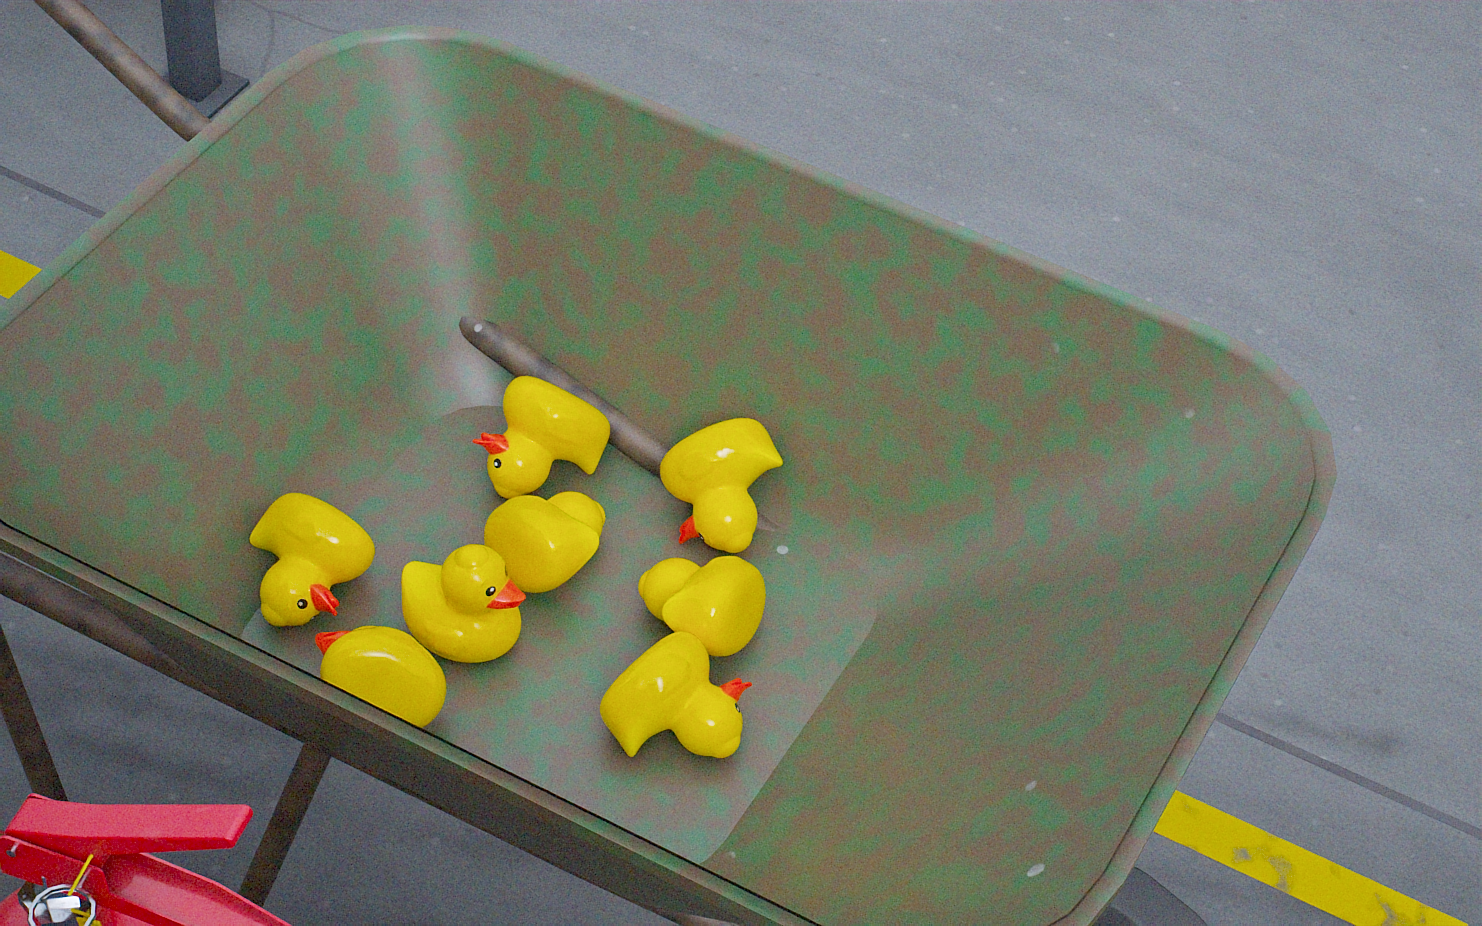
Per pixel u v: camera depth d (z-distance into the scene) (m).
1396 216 3.009
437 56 2.182
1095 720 1.816
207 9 2.916
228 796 2.337
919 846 1.809
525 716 2.007
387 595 2.079
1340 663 2.545
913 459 2.119
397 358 2.209
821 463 2.151
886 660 2.050
